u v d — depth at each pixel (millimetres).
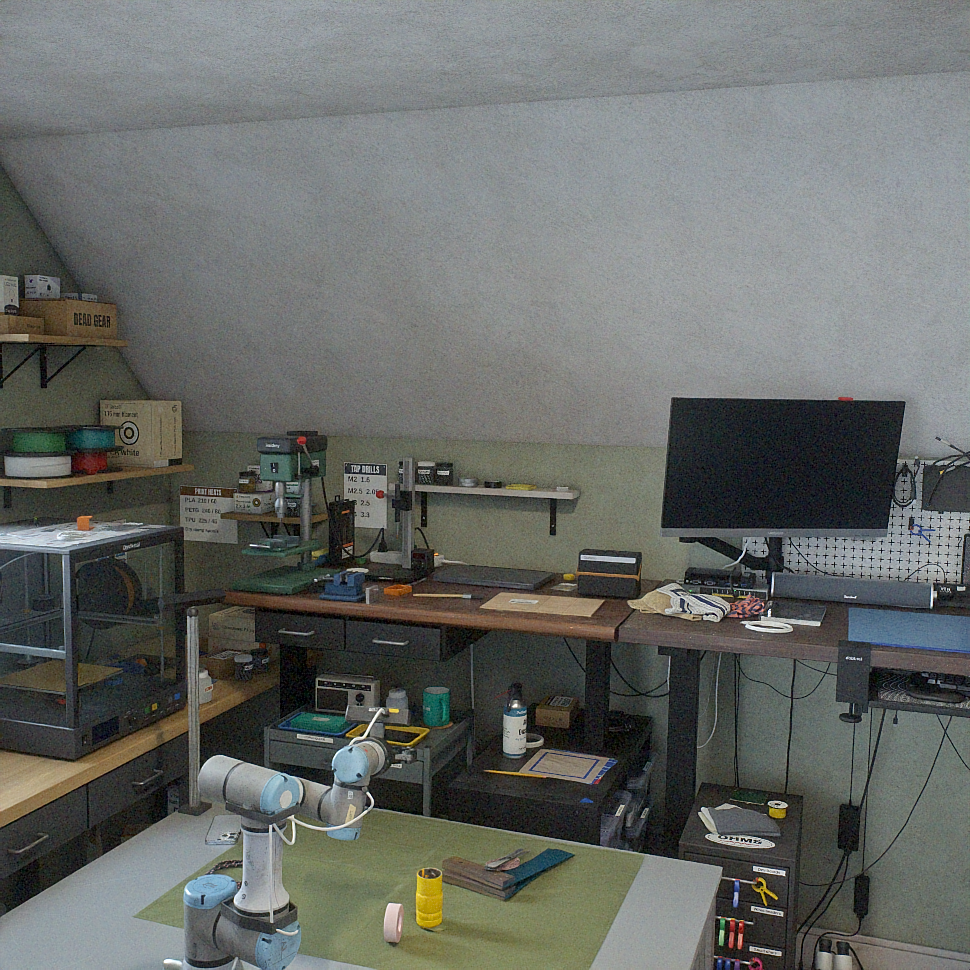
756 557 3124
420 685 3632
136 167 2925
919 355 2770
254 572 3803
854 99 2280
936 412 2908
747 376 2974
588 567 2996
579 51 2091
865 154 2372
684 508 2741
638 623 2652
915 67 2158
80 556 2553
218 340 3409
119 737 2727
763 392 3006
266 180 2848
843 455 2745
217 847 2449
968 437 2950
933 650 2428
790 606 2821
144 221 3078
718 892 2620
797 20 1893
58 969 1936
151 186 2966
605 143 2510
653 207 2616
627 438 3296
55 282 3172
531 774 2787
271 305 3222
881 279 2617
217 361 3492
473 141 2595
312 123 2669
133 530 2843
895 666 2409
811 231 2560
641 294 2839
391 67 2219
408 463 3278
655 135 2462
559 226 2731
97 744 2646
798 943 3279
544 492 3321
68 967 1943
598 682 2962
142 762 2756
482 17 1905
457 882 2274
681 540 3077
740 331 2854
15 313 3008
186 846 2451
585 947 2040
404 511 3293
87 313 3131
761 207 2542
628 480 3333
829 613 2807
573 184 2621
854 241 2552
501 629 2711
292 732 2951
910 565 3066
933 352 2752
